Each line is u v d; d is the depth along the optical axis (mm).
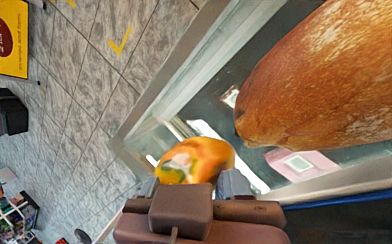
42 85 1248
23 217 3059
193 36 122
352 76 65
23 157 2328
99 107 1042
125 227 110
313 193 112
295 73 77
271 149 375
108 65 856
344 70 66
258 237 67
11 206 3065
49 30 950
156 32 663
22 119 1596
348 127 79
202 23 115
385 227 94
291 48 78
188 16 584
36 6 915
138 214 115
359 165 103
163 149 936
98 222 2027
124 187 1339
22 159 2397
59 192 2248
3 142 2481
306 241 129
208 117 414
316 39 71
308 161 303
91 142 1275
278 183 403
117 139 221
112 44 787
